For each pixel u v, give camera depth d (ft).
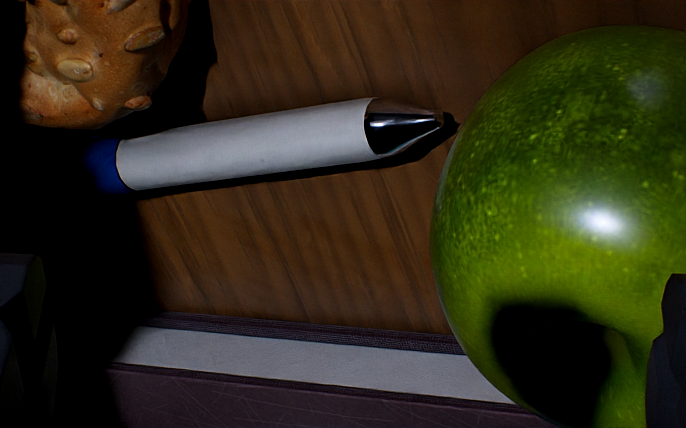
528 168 0.910
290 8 1.134
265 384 1.356
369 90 1.163
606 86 0.924
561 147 0.906
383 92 1.158
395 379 1.331
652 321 0.896
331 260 1.323
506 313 0.929
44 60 1.148
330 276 1.339
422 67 1.126
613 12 1.026
